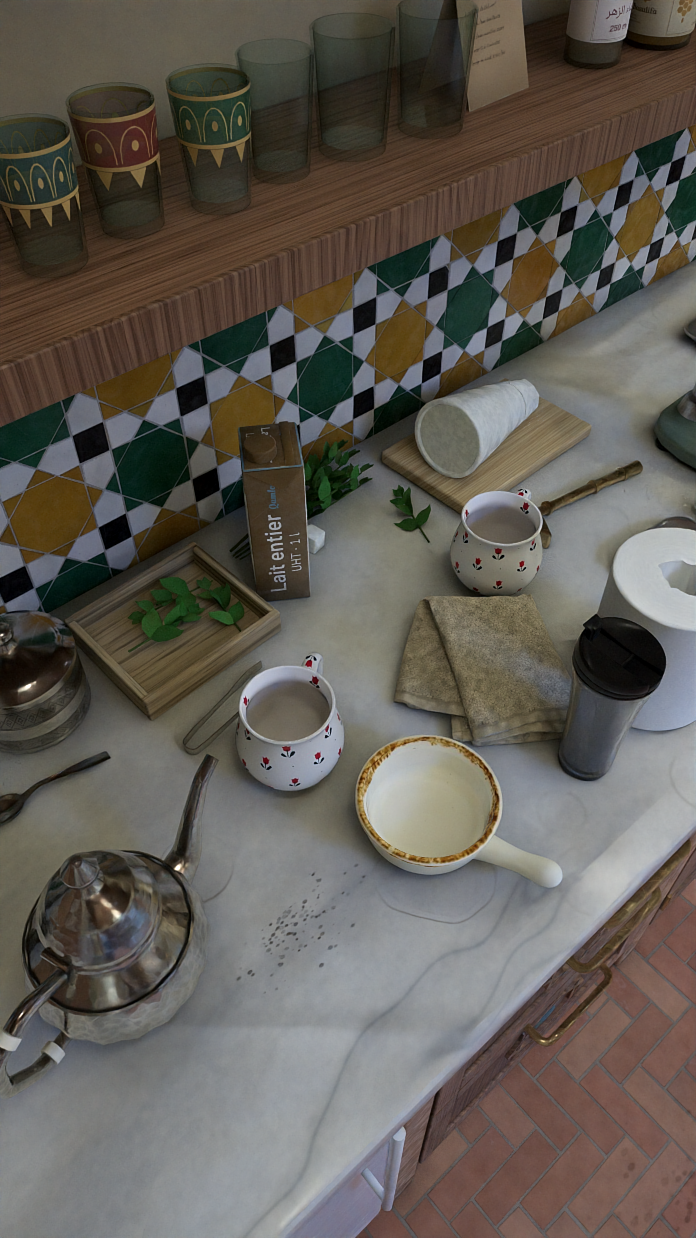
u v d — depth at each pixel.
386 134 0.765
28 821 0.814
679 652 0.781
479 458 1.054
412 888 0.769
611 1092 1.478
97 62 0.696
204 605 0.978
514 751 0.860
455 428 1.060
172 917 0.651
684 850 0.944
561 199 1.162
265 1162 0.635
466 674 0.875
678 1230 1.352
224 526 1.072
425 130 0.771
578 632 0.958
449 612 0.925
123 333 0.575
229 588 0.966
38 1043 0.688
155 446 0.945
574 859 0.786
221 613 0.955
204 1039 0.689
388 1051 0.683
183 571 1.013
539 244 1.185
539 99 0.816
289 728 0.865
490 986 0.714
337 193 0.690
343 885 0.771
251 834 0.804
